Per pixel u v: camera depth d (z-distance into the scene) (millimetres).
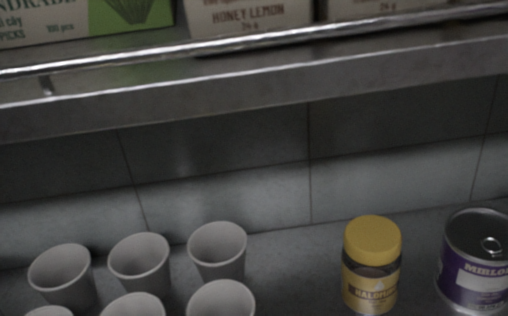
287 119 507
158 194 551
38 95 234
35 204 542
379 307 470
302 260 559
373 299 462
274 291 529
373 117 517
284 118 506
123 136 500
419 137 539
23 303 553
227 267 500
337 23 228
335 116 511
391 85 245
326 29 228
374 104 507
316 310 504
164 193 551
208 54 249
